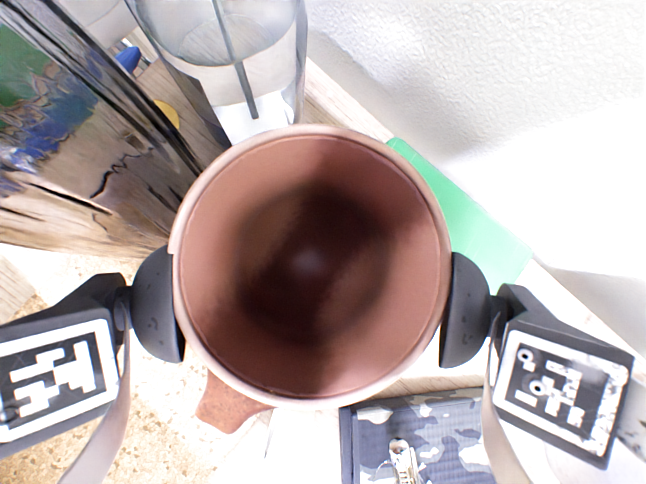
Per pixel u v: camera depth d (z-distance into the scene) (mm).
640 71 120
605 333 229
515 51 145
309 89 206
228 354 86
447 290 89
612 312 270
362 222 144
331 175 105
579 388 52
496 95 171
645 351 286
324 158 97
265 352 97
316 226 175
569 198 196
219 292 97
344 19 201
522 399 58
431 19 160
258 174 95
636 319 254
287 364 96
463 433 192
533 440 218
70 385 54
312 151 94
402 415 186
